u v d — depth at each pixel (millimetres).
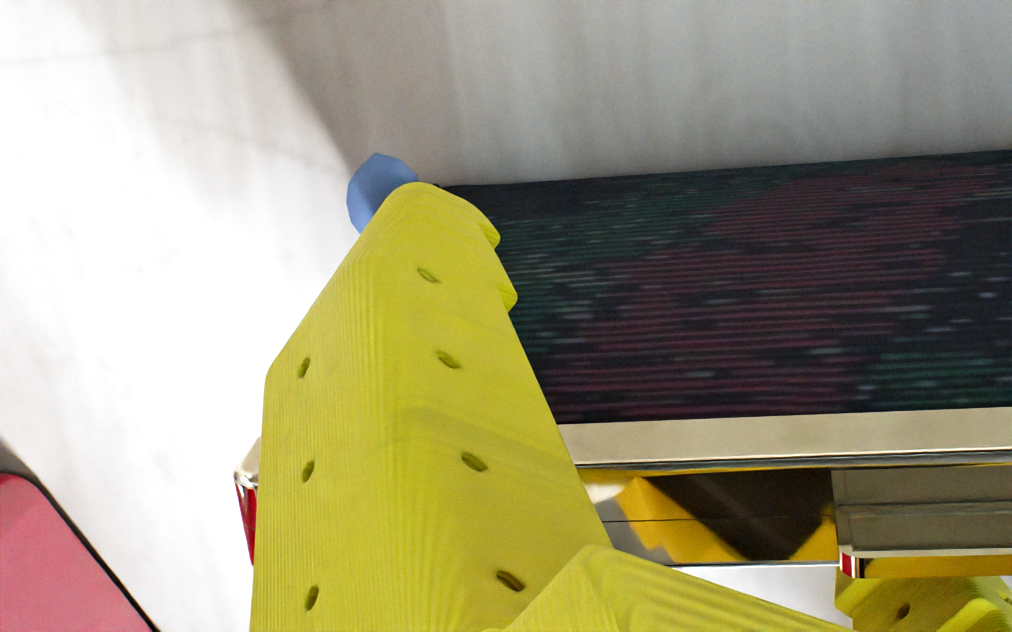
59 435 193
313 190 175
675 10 161
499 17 164
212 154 175
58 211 181
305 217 176
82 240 182
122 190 178
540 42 165
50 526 193
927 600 119
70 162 178
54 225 182
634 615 55
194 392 187
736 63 162
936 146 162
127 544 197
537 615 60
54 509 195
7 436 194
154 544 197
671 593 59
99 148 177
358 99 170
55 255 183
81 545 196
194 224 179
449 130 170
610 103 166
